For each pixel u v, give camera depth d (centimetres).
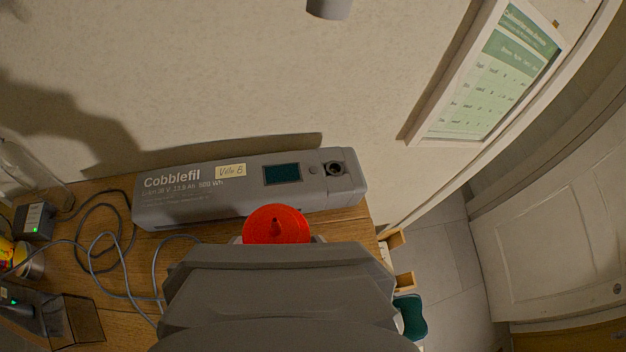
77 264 25.8
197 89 24.9
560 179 66.4
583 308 42.7
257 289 7.8
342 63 25.3
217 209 28.4
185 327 5.3
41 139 20.1
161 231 31.6
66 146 24.3
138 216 26.2
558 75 22.7
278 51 22.6
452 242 133.7
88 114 21.5
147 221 26.9
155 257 29.3
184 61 20.8
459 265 126.5
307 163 32.7
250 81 25.8
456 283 120.6
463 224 141.1
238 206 28.9
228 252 10.3
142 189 27.9
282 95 28.9
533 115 34.9
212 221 30.8
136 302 25.8
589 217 48.5
